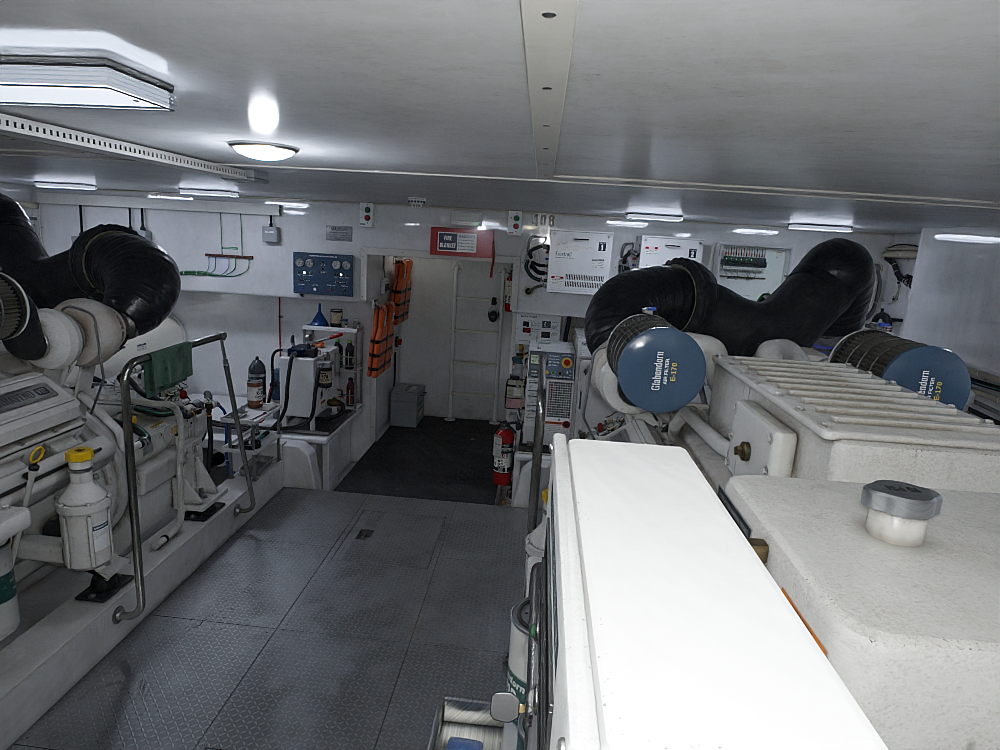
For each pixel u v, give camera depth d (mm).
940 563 655
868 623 539
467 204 3965
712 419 1721
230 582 3026
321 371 4318
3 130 1274
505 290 5622
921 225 3167
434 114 1064
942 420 1129
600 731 216
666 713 220
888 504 692
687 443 1991
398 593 3026
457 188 2687
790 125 970
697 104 873
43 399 2214
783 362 1643
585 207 3517
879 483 724
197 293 5065
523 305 4546
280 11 592
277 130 1340
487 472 4666
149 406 2941
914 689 520
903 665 516
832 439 1027
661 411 1658
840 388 1325
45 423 2175
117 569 2535
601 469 458
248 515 3683
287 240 4577
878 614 553
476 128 1177
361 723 2204
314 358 4315
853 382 1394
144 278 2750
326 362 4306
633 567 320
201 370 5200
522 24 576
